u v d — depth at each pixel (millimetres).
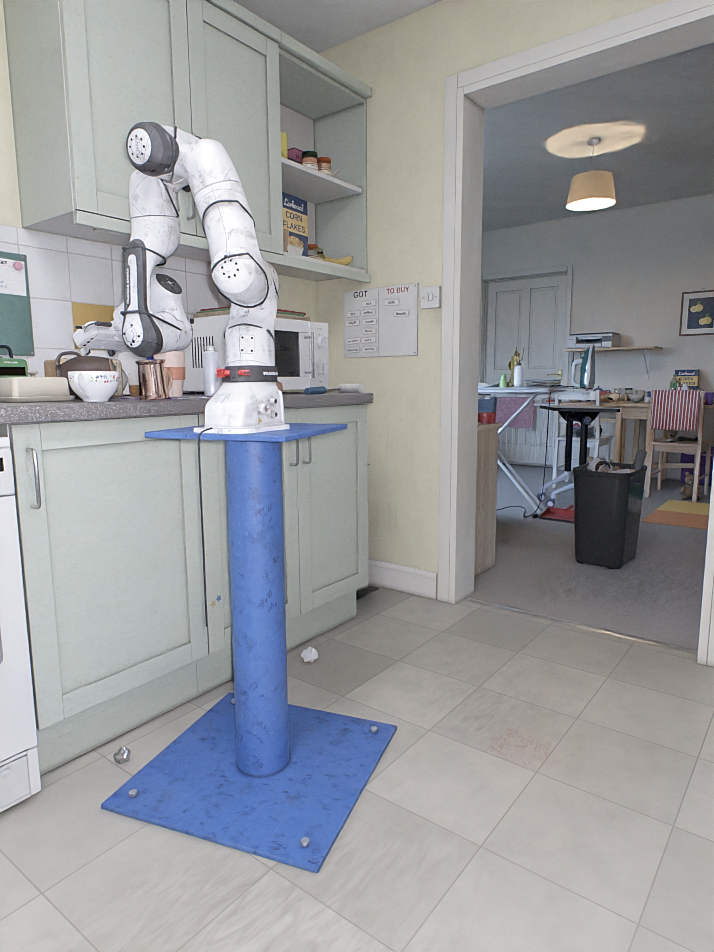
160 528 1661
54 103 1661
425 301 2539
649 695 1875
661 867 1216
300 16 2459
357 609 2595
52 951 1047
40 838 1306
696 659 2112
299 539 2099
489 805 1397
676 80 3326
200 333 2156
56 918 1111
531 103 3591
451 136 2390
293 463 2023
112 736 1661
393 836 1304
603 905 1130
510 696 1875
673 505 4630
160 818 1345
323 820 1335
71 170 1654
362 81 2621
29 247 1867
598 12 2038
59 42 1611
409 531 2758
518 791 1443
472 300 2537
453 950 1043
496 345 6870
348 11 2428
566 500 4876
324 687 1938
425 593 2729
